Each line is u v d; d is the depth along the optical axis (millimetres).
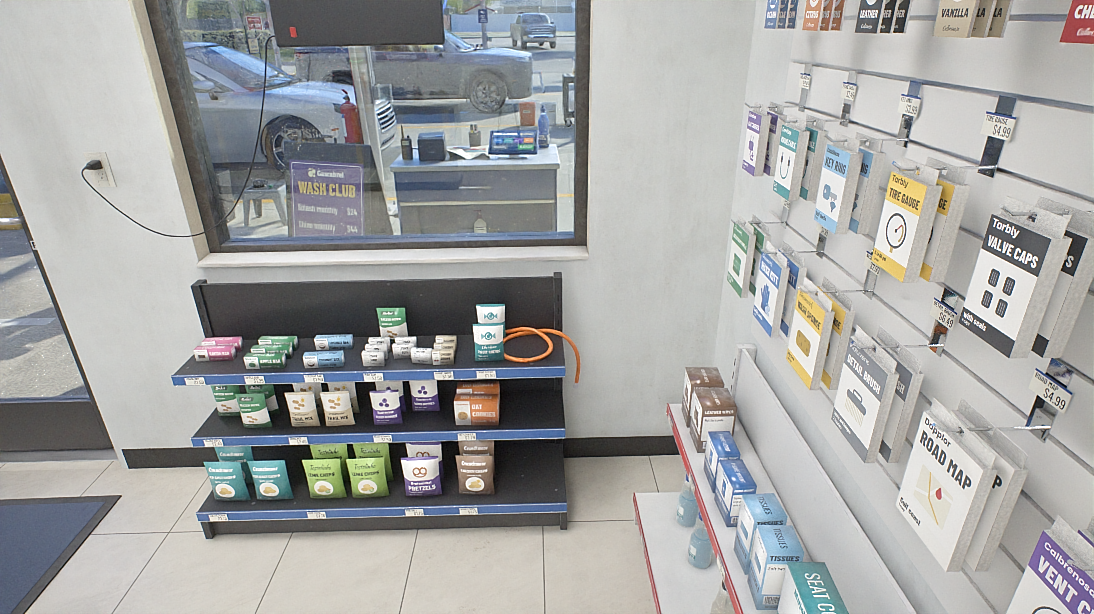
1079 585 641
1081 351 762
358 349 2172
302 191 3859
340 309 2211
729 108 2021
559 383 2352
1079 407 767
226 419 2230
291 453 2443
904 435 1037
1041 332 729
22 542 2214
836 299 1246
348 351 2160
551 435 2156
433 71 11840
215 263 2186
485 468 2145
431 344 2198
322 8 1790
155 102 1976
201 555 2161
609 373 2443
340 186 3764
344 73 12064
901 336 1139
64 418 2620
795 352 1334
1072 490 780
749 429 1880
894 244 954
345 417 2155
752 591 1367
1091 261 676
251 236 5362
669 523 2079
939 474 862
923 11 1054
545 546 2176
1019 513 867
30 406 2591
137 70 1933
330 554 2157
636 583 2029
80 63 1921
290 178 3867
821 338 1217
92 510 2355
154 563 2132
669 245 2219
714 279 2280
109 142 2024
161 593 2019
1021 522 864
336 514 2166
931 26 1034
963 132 963
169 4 1987
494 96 12074
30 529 2271
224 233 2307
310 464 2139
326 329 2244
